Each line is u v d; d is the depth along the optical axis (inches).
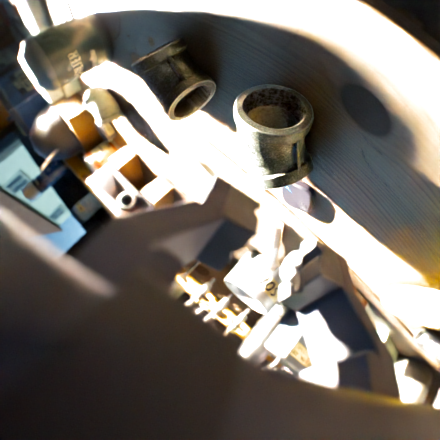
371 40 3.16
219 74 6.76
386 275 7.62
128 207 17.26
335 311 1.98
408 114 3.66
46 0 9.38
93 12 7.89
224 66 6.35
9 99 18.29
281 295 2.42
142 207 17.86
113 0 6.58
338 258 2.36
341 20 3.25
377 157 5.00
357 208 6.74
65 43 7.40
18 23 15.74
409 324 8.26
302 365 12.77
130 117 14.43
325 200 7.66
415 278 6.44
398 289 6.86
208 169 12.31
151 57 5.57
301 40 4.18
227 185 2.24
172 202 21.43
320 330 2.08
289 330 14.63
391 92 3.63
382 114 4.13
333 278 2.02
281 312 19.43
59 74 8.13
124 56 9.33
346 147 5.55
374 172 5.37
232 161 10.28
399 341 9.85
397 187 5.07
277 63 5.11
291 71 5.03
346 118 4.93
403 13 12.81
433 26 14.80
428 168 4.03
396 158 4.58
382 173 5.19
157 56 5.58
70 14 8.88
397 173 4.82
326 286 2.05
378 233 6.68
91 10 7.84
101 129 19.35
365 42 3.27
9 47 21.51
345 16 3.14
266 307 14.22
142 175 22.49
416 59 2.80
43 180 25.32
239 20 4.72
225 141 9.42
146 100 11.26
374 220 6.47
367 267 8.25
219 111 8.22
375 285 8.57
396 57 3.05
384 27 2.81
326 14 3.35
